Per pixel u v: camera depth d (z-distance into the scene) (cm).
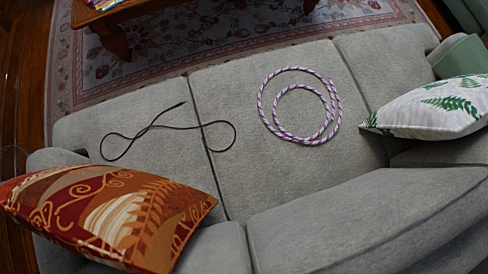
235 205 80.2
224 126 87.2
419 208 37.2
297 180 81.2
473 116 45.6
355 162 83.6
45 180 43.8
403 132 65.9
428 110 54.9
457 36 84.2
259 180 81.6
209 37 153.9
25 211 36.9
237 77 92.9
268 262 37.9
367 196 46.9
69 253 58.5
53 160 66.8
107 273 42.1
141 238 37.4
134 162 81.7
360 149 85.1
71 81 144.1
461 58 80.5
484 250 43.2
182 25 156.9
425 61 99.3
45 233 37.0
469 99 48.2
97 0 99.1
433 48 103.9
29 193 39.1
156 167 81.2
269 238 48.5
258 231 56.8
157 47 151.5
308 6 149.9
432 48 103.8
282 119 87.4
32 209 37.3
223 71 94.5
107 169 59.6
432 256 44.3
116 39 120.4
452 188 37.9
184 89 92.5
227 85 91.6
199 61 148.4
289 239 42.3
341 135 86.0
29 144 131.2
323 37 155.7
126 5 98.7
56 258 55.9
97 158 83.5
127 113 87.8
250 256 53.2
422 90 66.6
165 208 48.2
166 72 145.9
